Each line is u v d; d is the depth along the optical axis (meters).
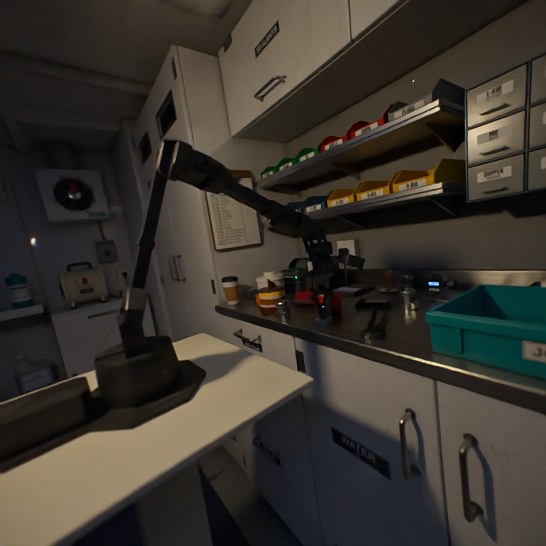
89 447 0.370
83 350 1.792
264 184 1.156
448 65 0.757
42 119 1.518
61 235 1.982
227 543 1.083
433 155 0.824
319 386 0.713
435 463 0.499
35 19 0.957
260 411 0.393
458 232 0.812
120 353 0.471
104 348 1.861
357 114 0.987
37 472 0.342
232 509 1.214
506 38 0.665
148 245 0.470
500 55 0.677
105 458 0.345
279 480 1.006
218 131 1.112
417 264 0.926
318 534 0.866
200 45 1.154
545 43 0.622
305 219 0.637
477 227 0.774
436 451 0.492
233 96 1.071
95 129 1.677
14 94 1.320
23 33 1.006
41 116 1.510
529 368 0.382
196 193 1.091
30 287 1.881
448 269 0.855
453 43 0.739
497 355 0.409
